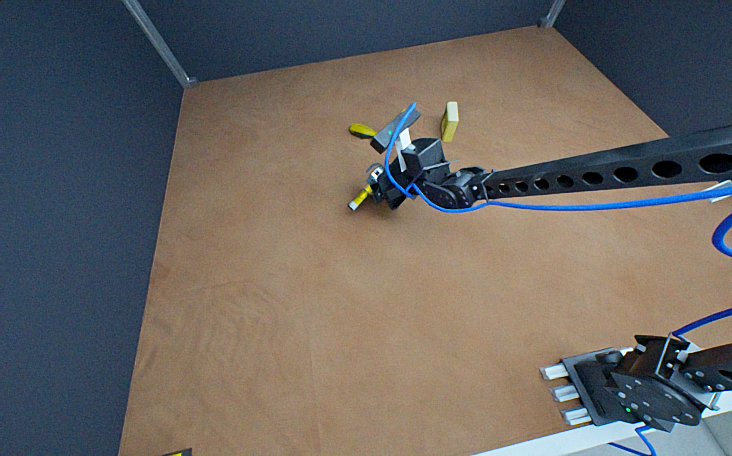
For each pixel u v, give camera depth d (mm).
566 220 681
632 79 856
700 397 317
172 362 569
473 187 419
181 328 601
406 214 712
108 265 556
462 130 847
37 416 394
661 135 798
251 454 489
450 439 485
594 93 898
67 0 588
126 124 687
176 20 853
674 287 591
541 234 666
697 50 699
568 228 670
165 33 877
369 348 563
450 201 459
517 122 852
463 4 983
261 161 826
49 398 412
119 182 628
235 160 833
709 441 1121
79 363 464
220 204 757
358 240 683
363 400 520
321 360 557
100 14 675
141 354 579
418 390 523
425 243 670
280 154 836
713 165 217
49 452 399
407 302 604
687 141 215
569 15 1017
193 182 800
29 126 462
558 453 471
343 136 860
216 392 538
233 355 569
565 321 569
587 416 476
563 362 513
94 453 459
